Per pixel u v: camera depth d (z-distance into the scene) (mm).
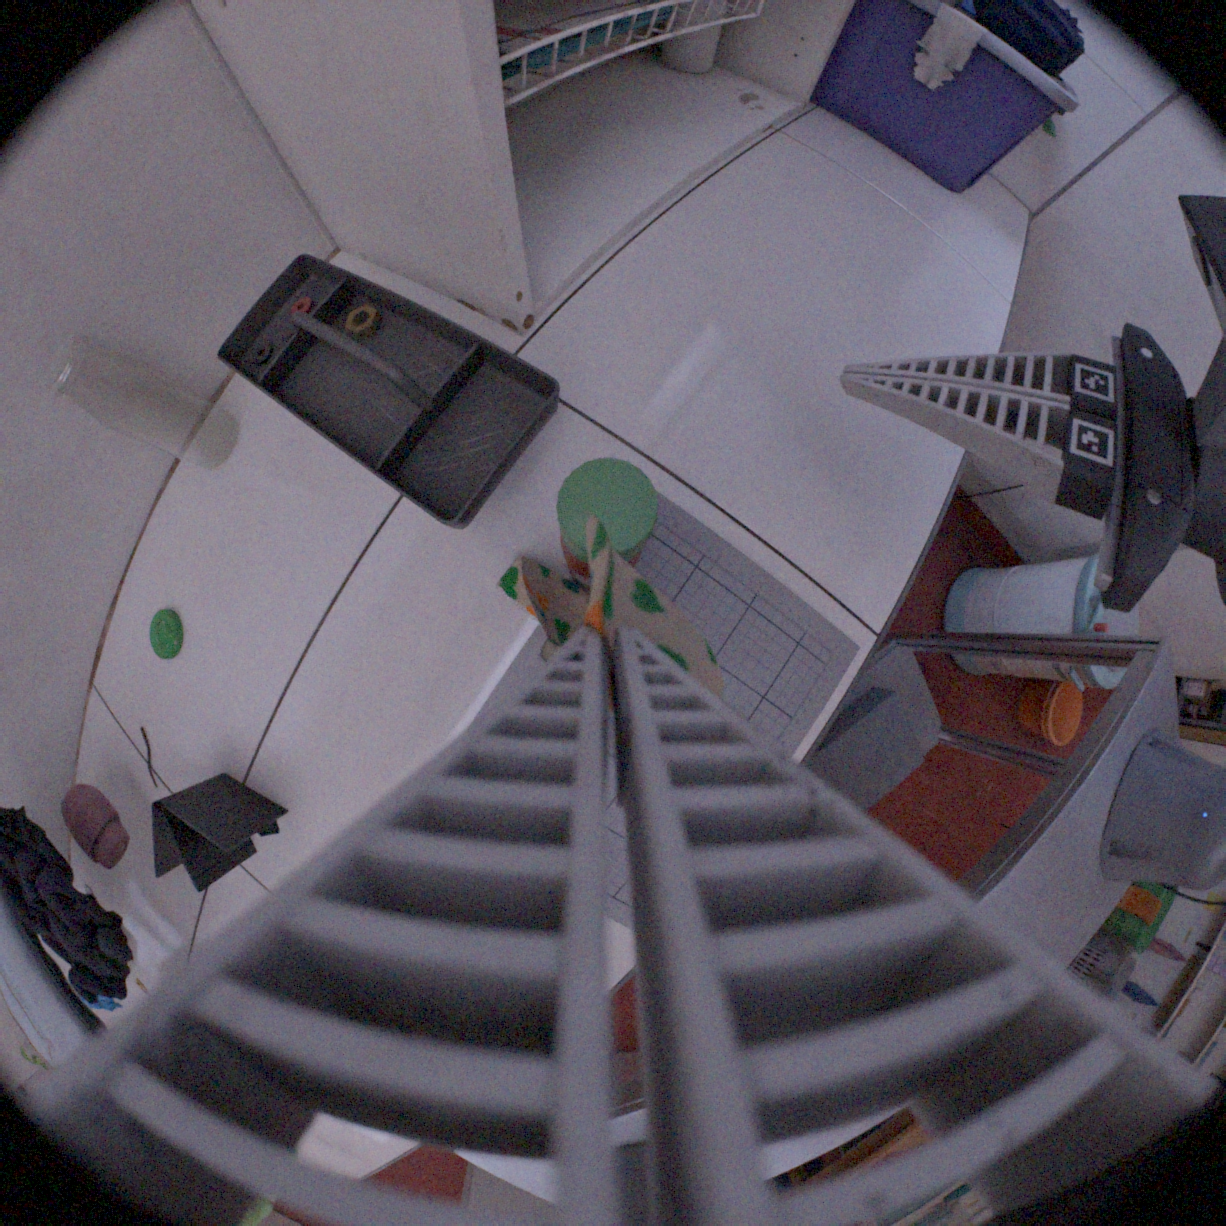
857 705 1142
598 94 333
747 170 360
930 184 380
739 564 350
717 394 353
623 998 1273
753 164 361
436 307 339
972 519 1325
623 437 348
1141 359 87
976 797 1360
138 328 193
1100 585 105
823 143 369
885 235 370
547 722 58
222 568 325
